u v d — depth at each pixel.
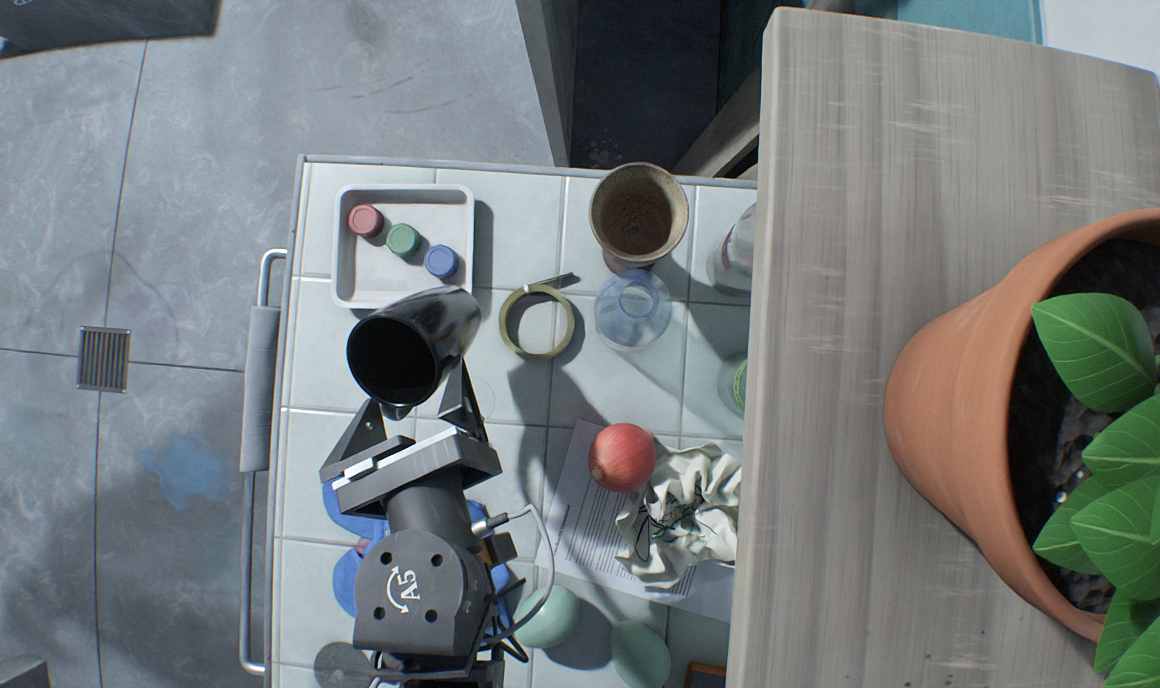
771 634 0.226
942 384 0.172
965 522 0.169
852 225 0.233
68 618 1.487
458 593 0.311
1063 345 0.121
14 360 1.516
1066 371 0.121
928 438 0.180
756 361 0.235
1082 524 0.096
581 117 1.545
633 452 0.596
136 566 1.494
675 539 0.632
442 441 0.404
